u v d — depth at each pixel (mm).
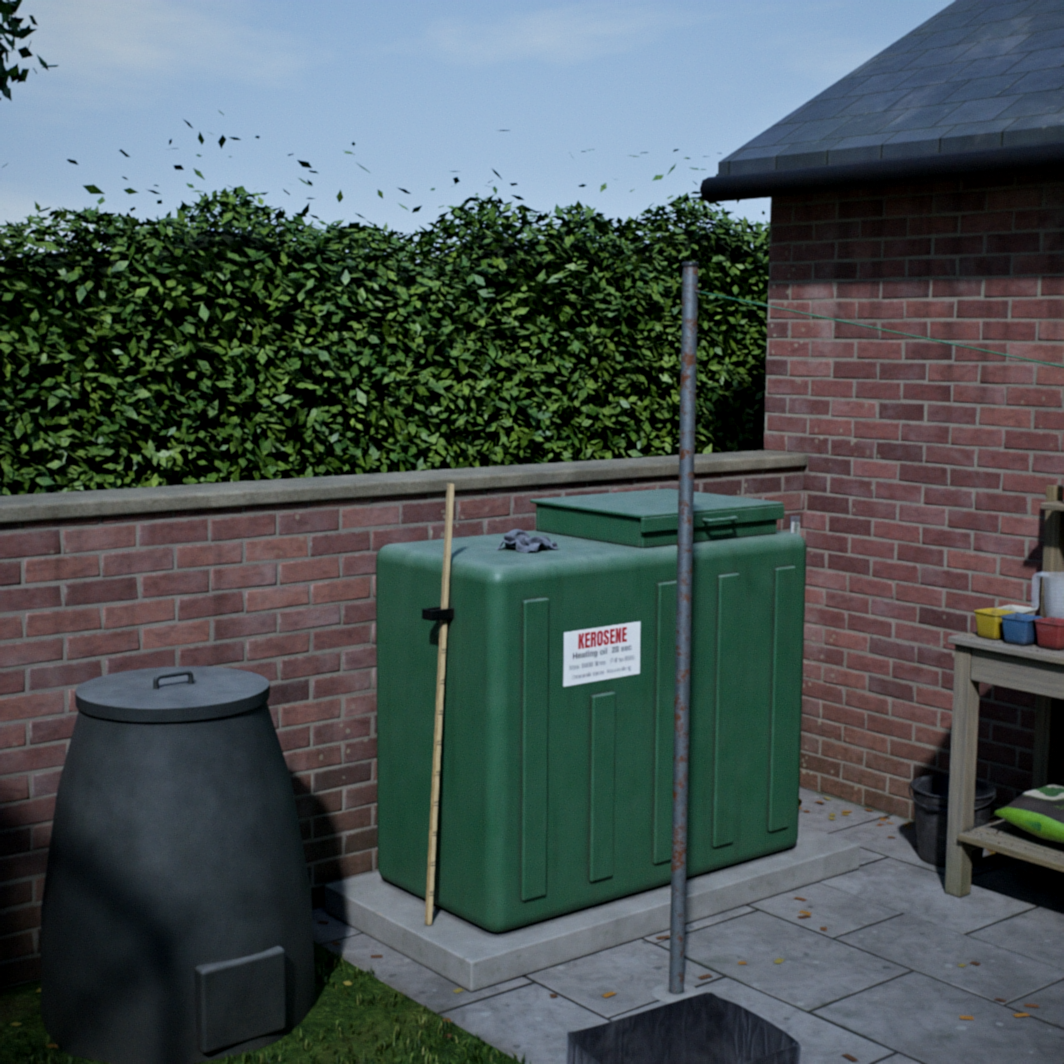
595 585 4616
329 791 4994
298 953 4164
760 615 5078
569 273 7028
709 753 4995
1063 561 5320
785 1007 4301
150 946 3894
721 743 5005
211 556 4644
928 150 5440
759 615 5075
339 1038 4091
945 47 6405
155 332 5764
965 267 5589
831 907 5052
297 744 4898
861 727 6115
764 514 5103
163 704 3964
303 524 4829
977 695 5088
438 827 4690
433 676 4651
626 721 4752
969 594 5681
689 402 4157
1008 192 5430
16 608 4291
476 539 4976
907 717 5938
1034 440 5422
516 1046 4053
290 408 6050
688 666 4253
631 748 4777
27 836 4376
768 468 6090
